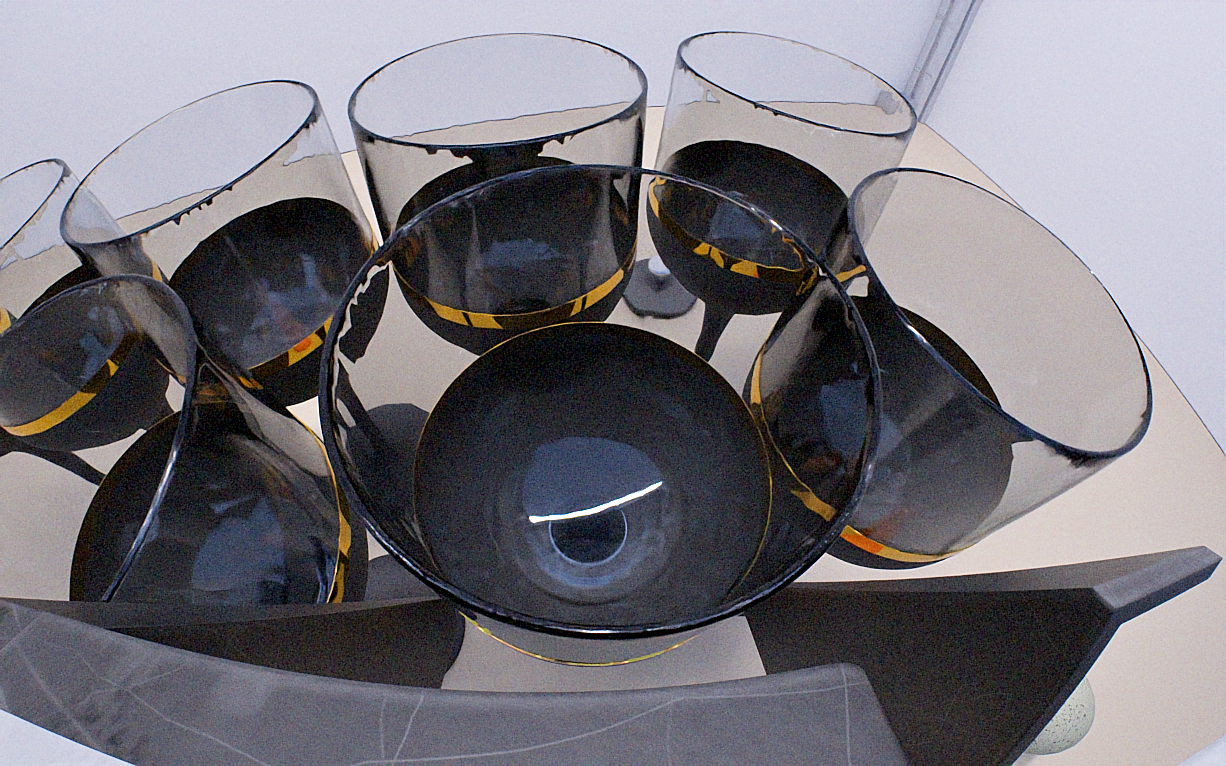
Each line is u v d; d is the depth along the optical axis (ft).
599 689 0.705
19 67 0.786
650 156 1.575
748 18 1.558
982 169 1.832
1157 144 1.031
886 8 1.593
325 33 1.193
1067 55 1.233
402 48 1.331
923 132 1.992
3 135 0.889
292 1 1.070
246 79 1.199
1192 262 1.023
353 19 1.192
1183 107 0.902
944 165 1.804
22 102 0.860
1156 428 1.041
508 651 0.733
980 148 1.803
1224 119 0.791
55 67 0.850
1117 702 0.621
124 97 1.038
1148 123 1.037
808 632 0.249
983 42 1.566
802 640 0.256
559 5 1.370
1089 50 1.141
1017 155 1.627
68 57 0.853
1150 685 0.628
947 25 1.609
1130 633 0.703
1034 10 1.277
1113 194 1.257
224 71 1.144
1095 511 0.885
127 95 1.039
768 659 0.312
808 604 0.252
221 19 1.015
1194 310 1.049
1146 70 0.973
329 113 1.419
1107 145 1.217
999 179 1.759
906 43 1.762
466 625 0.752
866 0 1.551
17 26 0.708
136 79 1.018
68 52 0.843
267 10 1.058
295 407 0.966
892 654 0.164
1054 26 1.230
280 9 1.073
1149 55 0.943
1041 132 1.475
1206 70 0.790
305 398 0.477
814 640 0.240
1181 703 0.591
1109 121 1.176
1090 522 0.868
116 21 0.859
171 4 0.908
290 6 1.079
